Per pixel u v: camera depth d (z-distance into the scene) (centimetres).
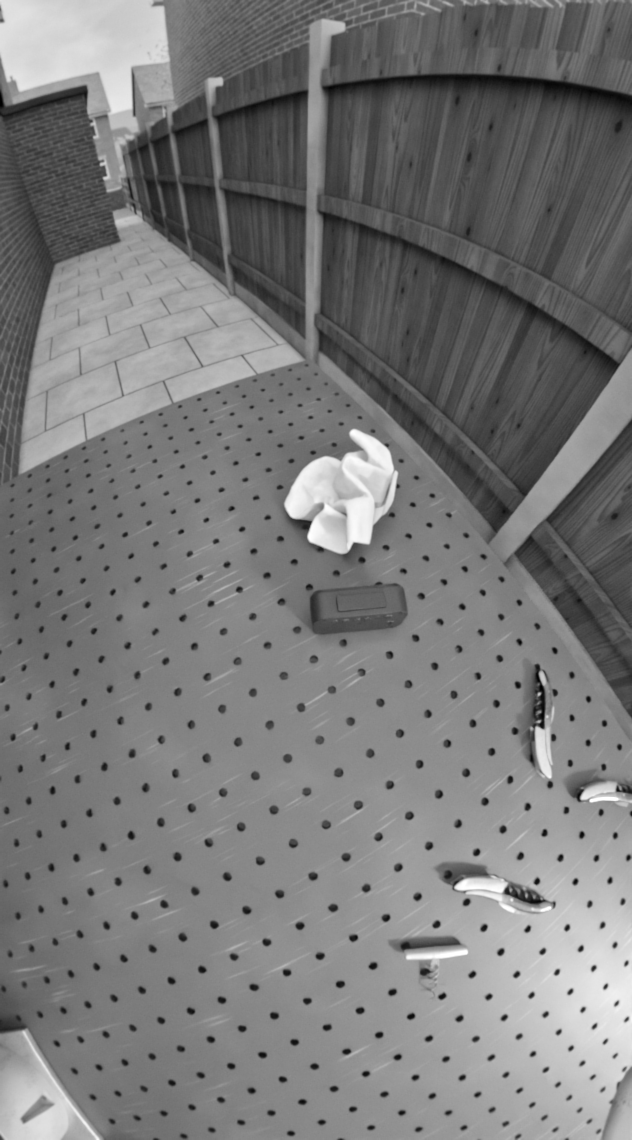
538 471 108.0
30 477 63.6
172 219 361.4
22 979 21.9
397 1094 18.6
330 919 32.4
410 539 59.6
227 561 56.0
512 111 46.4
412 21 40.1
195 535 58.0
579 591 107.1
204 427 71.1
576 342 74.5
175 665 47.4
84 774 38.6
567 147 44.1
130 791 38.4
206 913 31.7
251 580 54.5
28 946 24.9
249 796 39.7
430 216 89.0
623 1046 17.6
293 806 39.5
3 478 148.0
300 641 50.3
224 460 66.5
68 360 229.5
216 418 72.7
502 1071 19.2
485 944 30.2
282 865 35.7
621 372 64.5
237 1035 23.2
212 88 125.9
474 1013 25.0
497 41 33.4
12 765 37.4
